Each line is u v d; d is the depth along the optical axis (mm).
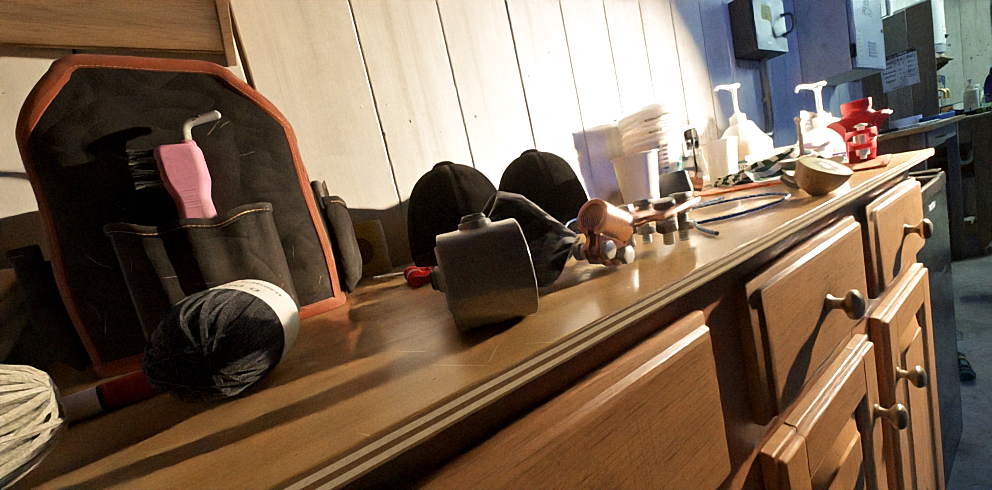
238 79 374
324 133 707
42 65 512
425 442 170
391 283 530
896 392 550
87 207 312
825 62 1918
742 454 332
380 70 767
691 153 1320
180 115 351
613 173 1158
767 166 796
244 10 641
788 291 344
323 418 153
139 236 308
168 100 346
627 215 304
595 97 1119
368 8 756
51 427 143
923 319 674
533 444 184
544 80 1009
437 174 615
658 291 225
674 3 1357
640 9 1247
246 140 376
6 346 329
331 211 441
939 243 914
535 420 191
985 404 1189
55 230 312
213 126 363
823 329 391
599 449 203
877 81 2552
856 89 2538
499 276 197
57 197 308
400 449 137
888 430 557
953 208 2326
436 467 170
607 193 1141
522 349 178
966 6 3994
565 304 236
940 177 932
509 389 164
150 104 339
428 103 824
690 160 1397
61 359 329
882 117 665
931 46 2326
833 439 403
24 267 317
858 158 699
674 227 321
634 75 1223
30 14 452
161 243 316
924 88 2391
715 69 1510
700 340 262
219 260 334
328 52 713
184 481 129
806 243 401
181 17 515
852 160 707
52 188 308
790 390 343
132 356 328
